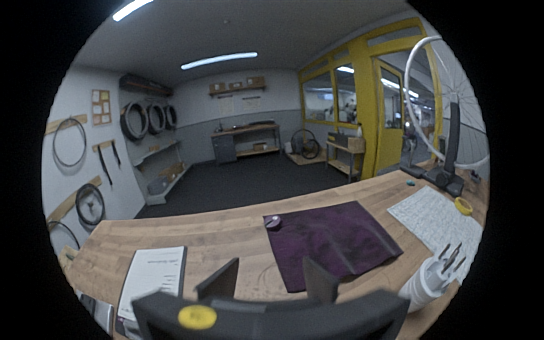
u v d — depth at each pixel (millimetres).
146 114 1986
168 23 721
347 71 3098
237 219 354
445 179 234
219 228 326
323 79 4415
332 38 1560
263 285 187
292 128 4257
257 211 378
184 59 1867
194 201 2192
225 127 3919
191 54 1769
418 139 5552
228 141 3551
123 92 1361
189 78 3012
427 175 347
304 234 279
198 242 283
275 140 4254
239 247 269
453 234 108
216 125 3649
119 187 1436
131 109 1681
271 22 1227
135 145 1890
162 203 2148
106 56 535
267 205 398
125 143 1621
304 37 1664
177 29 920
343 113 7519
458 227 108
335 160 2757
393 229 228
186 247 264
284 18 1123
